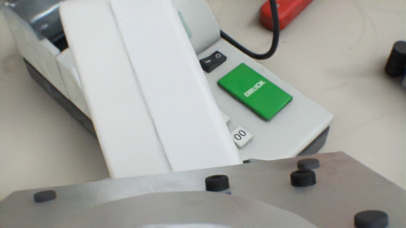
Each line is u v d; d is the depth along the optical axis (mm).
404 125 412
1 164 394
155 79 192
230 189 124
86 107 364
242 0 509
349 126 412
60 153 400
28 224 114
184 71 192
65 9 211
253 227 57
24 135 411
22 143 406
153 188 134
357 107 424
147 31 200
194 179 139
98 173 388
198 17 396
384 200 101
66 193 139
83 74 198
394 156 394
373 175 121
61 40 423
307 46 468
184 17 389
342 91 435
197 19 396
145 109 190
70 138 409
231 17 494
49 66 373
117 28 203
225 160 179
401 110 421
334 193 111
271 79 385
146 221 57
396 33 478
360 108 423
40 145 405
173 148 182
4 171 390
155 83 192
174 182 138
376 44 469
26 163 395
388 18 492
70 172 389
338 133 408
